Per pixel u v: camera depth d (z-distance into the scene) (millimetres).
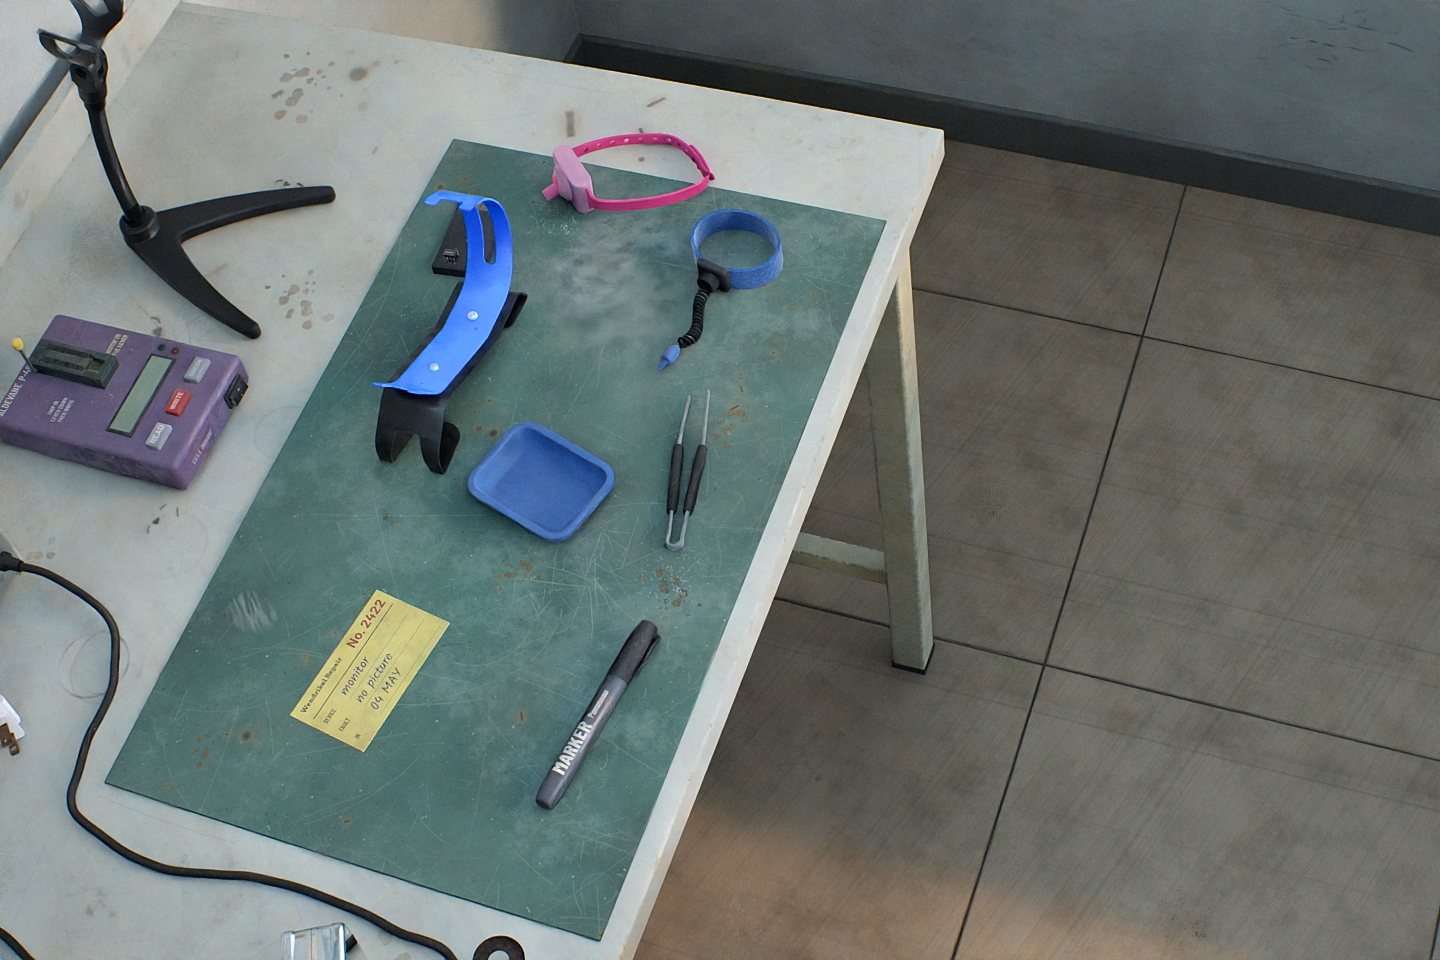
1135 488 2280
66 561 1423
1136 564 2226
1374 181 2398
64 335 1493
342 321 1516
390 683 1335
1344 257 2428
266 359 1504
